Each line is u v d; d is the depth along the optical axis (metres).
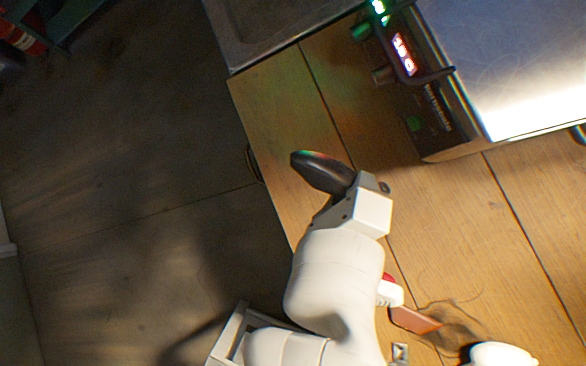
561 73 0.327
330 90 0.638
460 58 0.371
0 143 2.723
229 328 1.146
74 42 2.124
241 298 1.506
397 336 0.589
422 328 0.562
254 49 0.724
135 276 1.888
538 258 0.485
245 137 1.465
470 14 0.365
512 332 0.503
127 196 1.901
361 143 0.611
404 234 0.578
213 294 1.591
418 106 0.473
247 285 1.486
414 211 0.568
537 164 0.481
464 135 0.395
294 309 0.321
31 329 2.489
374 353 0.246
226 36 0.762
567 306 0.469
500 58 0.352
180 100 1.660
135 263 1.884
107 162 1.987
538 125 0.338
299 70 0.670
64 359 2.318
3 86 2.660
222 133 1.530
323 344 0.267
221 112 1.529
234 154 1.499
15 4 1.557
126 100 1.877
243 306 1.398
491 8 0.355
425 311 0.564
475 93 0.365
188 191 1.653
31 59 2.415
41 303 2.460
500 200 0.505
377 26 0.411
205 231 1.604
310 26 0.654
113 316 2.008
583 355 0.462
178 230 1.698
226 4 0.969
